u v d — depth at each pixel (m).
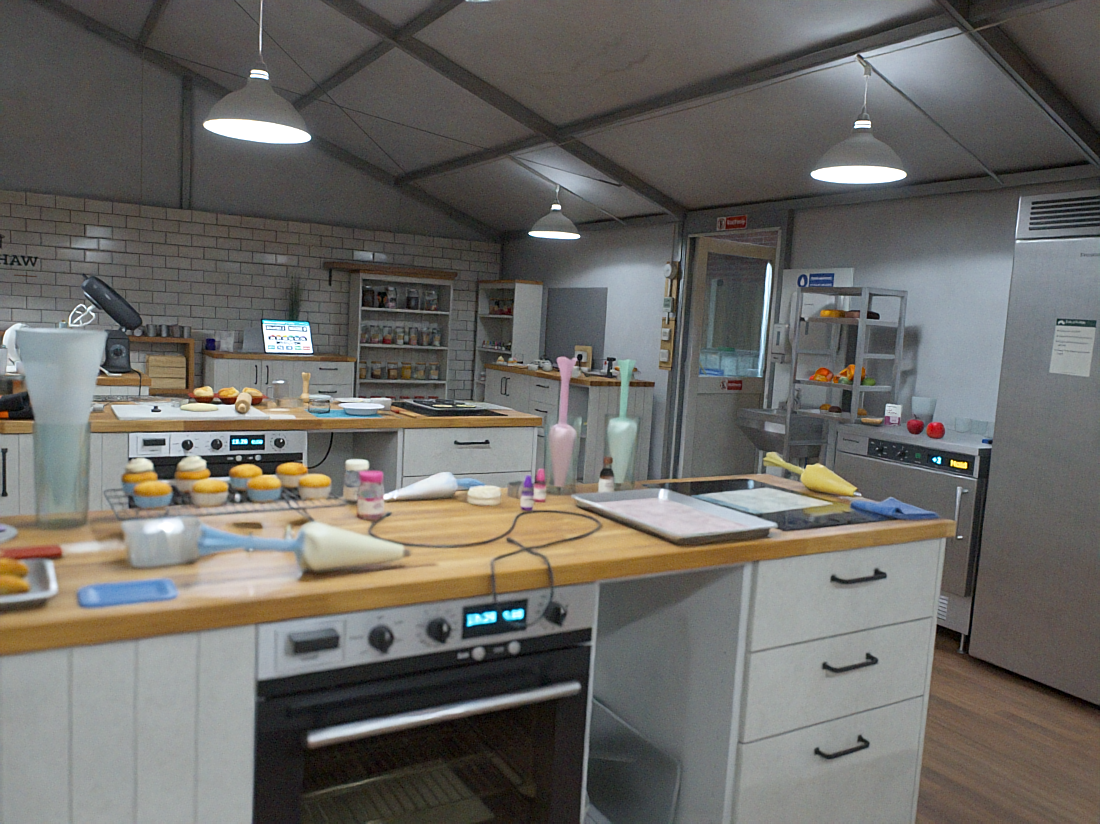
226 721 1.261
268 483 1.626
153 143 7.256
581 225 7.639
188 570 1.359
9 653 1.095
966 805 2.542
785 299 5.459
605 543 1.679
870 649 2.005
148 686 1.200
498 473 3.725
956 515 3.644
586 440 6.432
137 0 6.179
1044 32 3.261
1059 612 3.338
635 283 7.023
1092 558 3.234
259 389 7.204
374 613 1.359
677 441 6.570
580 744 1.601
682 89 4.663
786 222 5.537
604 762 2.205
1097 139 3.760
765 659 1.828
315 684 1.324
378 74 5.955
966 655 3.770
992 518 3.570
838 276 5.100
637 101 4.988
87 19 6.885
